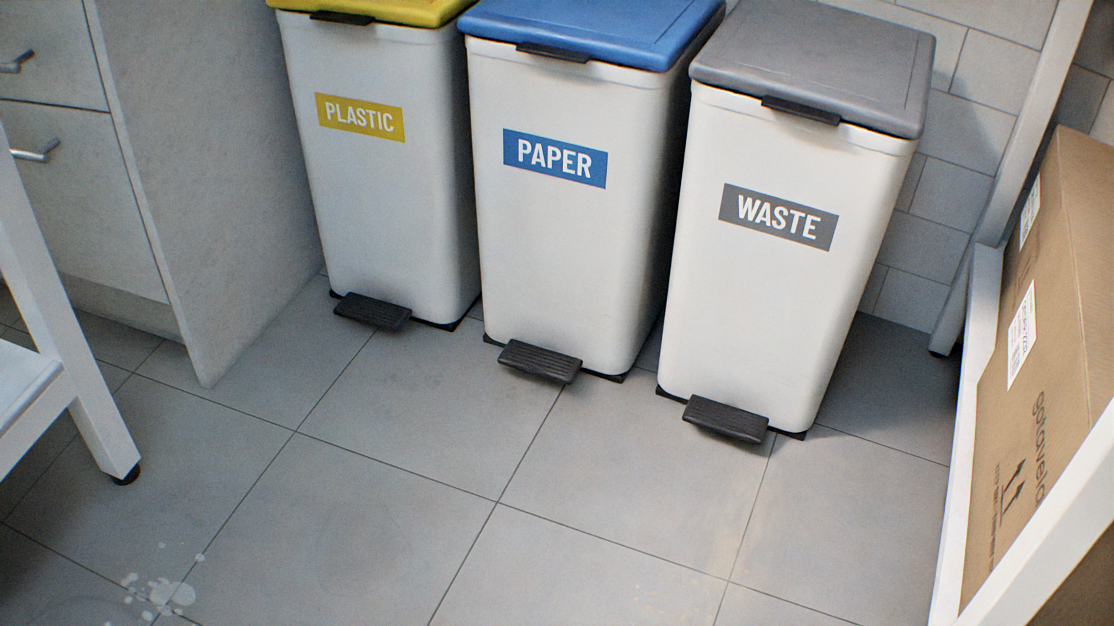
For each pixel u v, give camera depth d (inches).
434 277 46.72
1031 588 22.23
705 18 36.19
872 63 34.01
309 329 49.40
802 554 41.82
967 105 41.48
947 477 45.61
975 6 37.40
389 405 46.04
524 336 47.73
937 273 49.72
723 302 41.10
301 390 46.33
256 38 38.81
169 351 47.66
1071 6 33.52
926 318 52.34
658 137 36.30
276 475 42.60
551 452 44.75
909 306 52.19
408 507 41.97
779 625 39.26
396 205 43.61
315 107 40.33
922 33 37.39
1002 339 34.72
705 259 39.58
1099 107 38.43
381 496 42.26
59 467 41.85
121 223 37.91
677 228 39.46
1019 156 40.24
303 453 43.60
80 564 38.34
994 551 27.71
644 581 40.28
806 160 33.93
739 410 45.11
